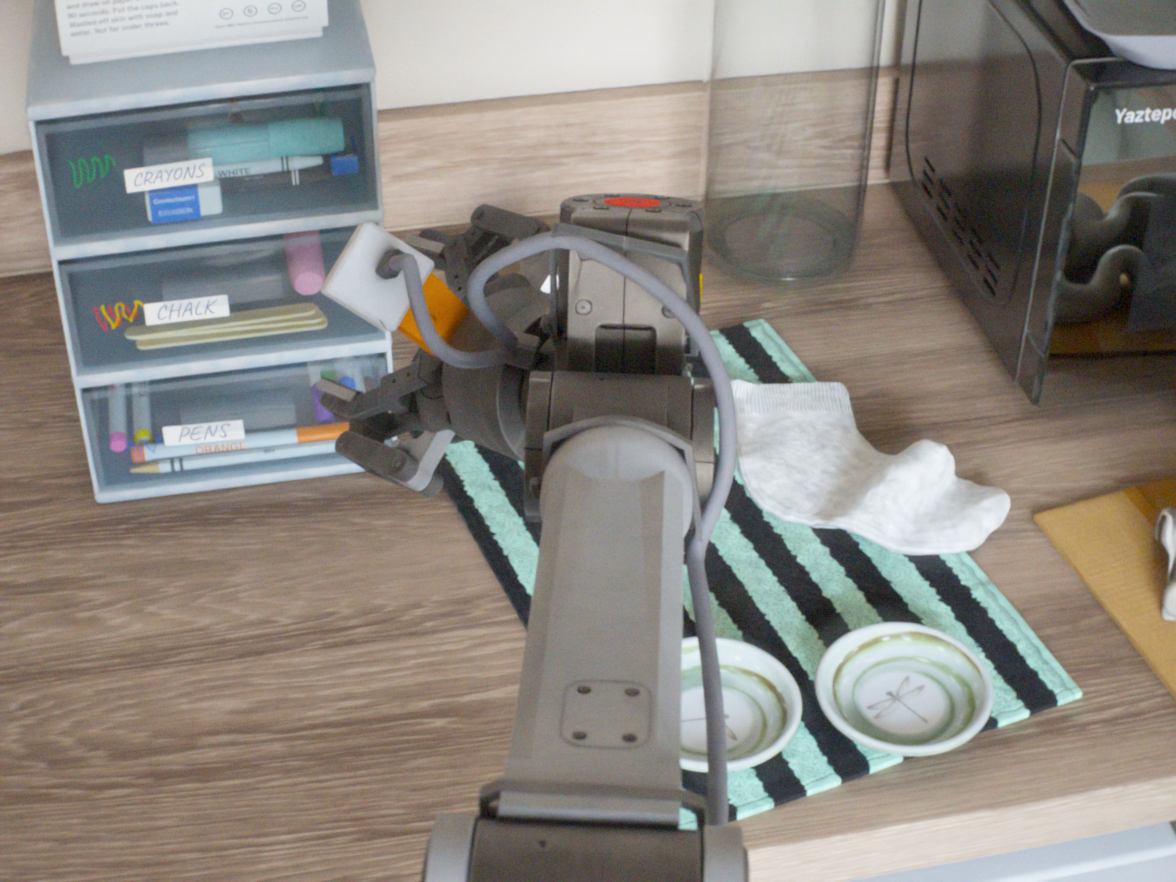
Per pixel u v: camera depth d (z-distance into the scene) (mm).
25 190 1365
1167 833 1102
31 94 1040
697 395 755
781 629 1133
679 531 685
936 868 1086
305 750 1065
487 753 1065
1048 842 1065
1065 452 1261
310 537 1195
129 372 1154
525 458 746
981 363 1332
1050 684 1100
